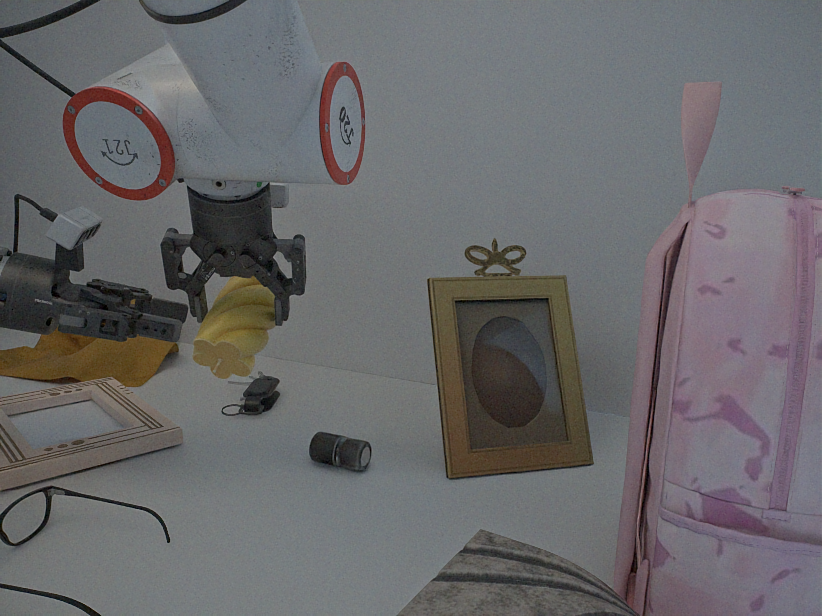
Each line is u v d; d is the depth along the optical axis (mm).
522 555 386
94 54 1218
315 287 1113
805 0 769
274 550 593
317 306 1118
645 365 461
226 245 622
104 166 459
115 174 460
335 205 1069
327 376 1081
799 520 381
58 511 648
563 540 622
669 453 410
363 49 1002
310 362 1144
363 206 1049
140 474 729
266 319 712
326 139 414
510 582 359
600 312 928
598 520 660
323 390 1014
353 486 715
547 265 947
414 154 999
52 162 1311
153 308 724
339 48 1018
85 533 612
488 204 966
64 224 614
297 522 640
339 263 1086
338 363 1121
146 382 1027
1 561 566
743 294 383
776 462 377
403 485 720
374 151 1025
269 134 412
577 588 359
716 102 463
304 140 416
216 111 405
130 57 1185
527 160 932
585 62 878
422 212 1010
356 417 910
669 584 414
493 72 929
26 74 1297
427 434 859
